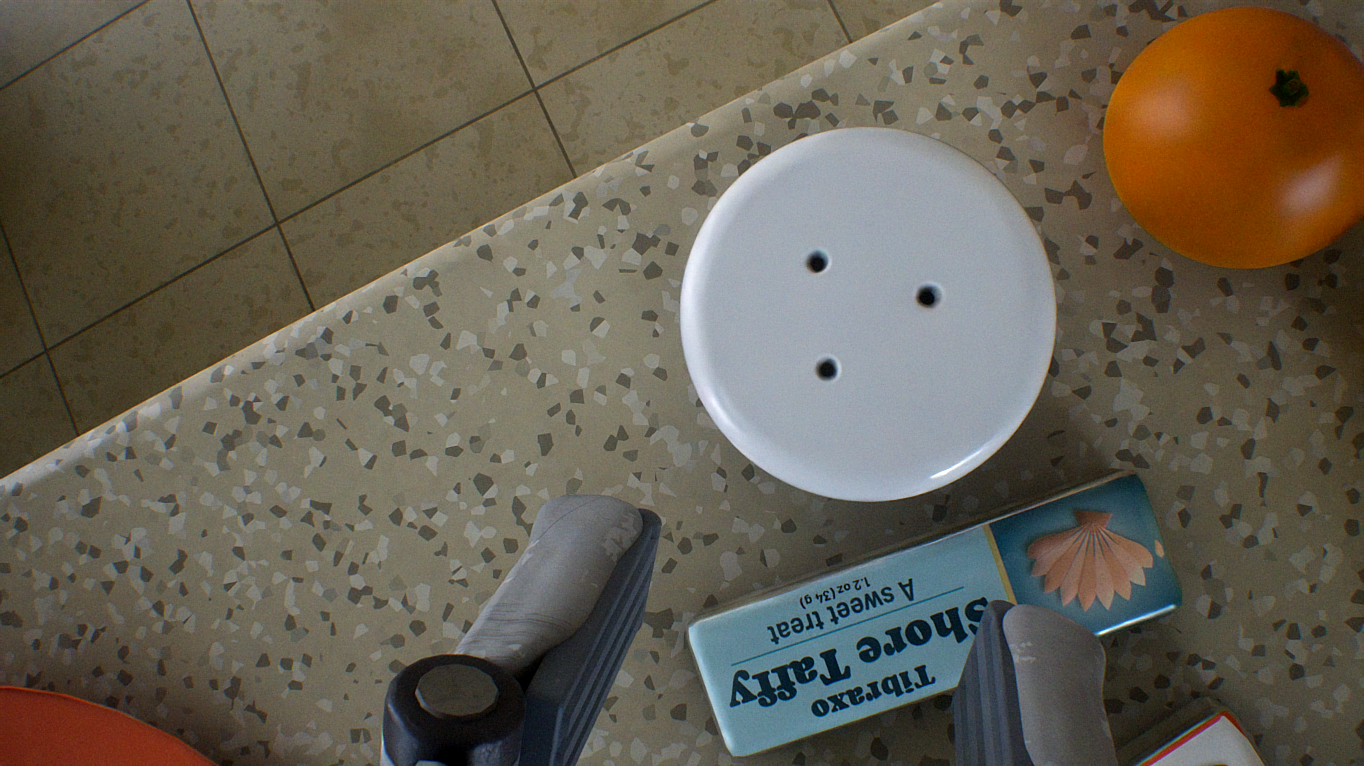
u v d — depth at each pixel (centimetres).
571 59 119.9
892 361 17.6
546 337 25.4
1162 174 20.5
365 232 121.5
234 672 25.8
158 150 124.6
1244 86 19.2
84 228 125.1
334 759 25.5
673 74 118.7
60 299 125.1
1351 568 23.3
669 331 25.1
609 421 25.2
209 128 124.0
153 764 24.5
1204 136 19.6
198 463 26.1
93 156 125.4
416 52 121.8
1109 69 24.3
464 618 25.3
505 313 25.5
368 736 25.4
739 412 17.9
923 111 24.7
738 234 18.0
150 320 123.7
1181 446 23.8
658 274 25.2
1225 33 19.9
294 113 123.0
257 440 26.0
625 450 25.1
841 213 17.8
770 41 117.8
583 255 25.4
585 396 25.2
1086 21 24.4
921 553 22.8
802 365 17.8
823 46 117.2
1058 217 24.3
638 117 118.9
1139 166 20.9
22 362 125.3
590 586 11.8
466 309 25.6
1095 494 22.5
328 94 122.7
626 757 24.8
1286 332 23.7
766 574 24.7
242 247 122.9
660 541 24.9
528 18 120.6
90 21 126.3
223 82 124.1
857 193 17.8
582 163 119.3
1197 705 22.8
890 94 24.8
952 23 24.8
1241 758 21.9
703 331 18.0
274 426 26.0
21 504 26.6
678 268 25.1
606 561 12.2
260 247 122.7
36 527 26.5
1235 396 23.8
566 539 12.5
